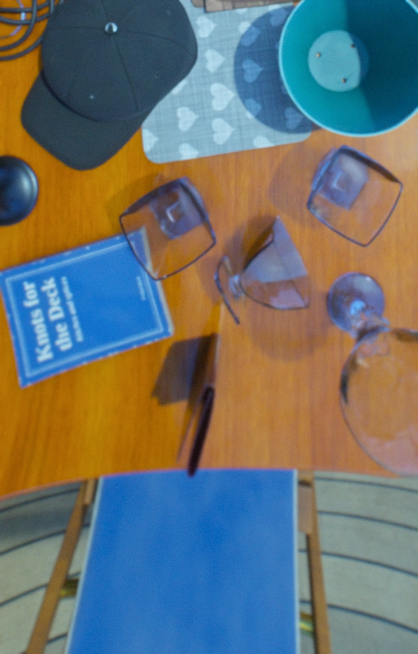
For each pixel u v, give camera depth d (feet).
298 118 2.091
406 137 2.093
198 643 2.542
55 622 4.024
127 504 2.582
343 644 4.015
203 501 2.582
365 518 4.072
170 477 2.592
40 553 4.053
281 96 2.103
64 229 2.034
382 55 2.057
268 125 2.086
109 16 1.741
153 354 1.969
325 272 2.018
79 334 1.928
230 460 1.921
